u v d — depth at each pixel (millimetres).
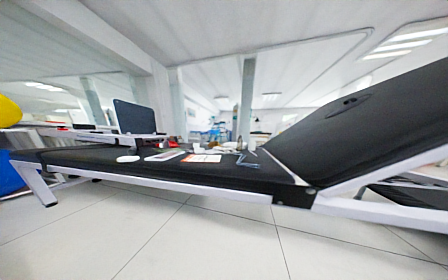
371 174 184
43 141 919
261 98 3457
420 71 294
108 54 1320
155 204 642
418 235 472
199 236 449
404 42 1302
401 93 264
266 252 393
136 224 501
